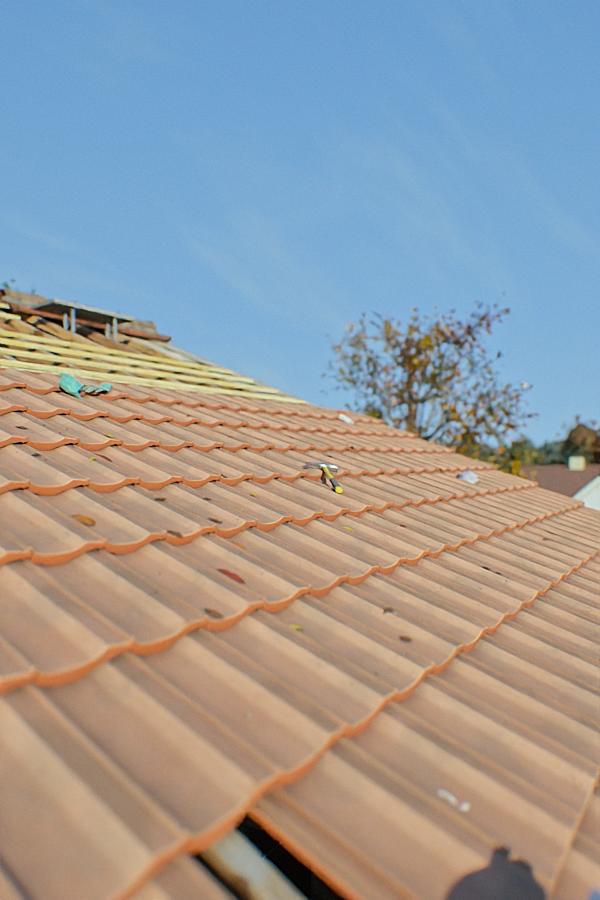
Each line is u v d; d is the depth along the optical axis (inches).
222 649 48.39
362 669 50.24
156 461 93.04
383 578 74.40
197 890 28.50
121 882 27.26
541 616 78.47
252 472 102.05
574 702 58.21
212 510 77.91
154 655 46.24
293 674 48.48
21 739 33.85
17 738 33.92
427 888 32.54
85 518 63.33
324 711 43.18
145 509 72.60
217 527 71.46
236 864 33.34
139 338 282.84
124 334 288.99
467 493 139.17
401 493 121.07
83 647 42.53
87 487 72.76
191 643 48.13
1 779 31.32
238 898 32.76
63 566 54.83
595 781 45.57
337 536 84.62
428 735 45.52
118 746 35.67
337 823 35.46
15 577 49.27
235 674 45.32
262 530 78.75
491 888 33.32
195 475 89.88
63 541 57.01
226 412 149.57
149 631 47.29
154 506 73.32
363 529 91.21
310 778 38.78
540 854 37.12
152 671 42.62
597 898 29.16
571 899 35.74
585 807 44.39
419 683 52.89
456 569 85.29
